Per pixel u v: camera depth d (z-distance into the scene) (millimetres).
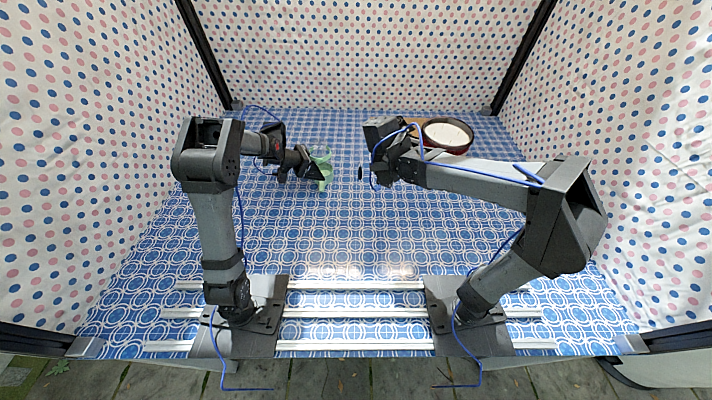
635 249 609
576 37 781
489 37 978
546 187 250
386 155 466
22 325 444
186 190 405
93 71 592
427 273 681
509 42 993
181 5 862
